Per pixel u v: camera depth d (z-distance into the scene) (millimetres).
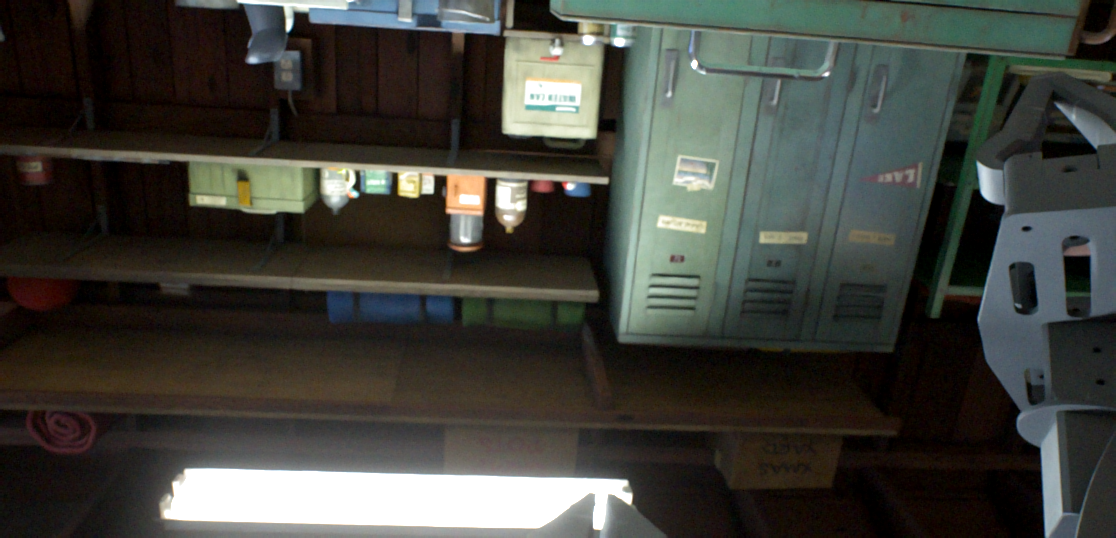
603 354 2718
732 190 2151
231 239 2681
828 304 2291
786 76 518
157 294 2688
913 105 2094
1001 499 3146
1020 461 3112
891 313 2315
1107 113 250
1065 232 216
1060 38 419
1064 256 2711
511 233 2736
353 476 2000
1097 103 259
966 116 2546
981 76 2441
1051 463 234
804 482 2423
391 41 2482
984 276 2419
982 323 264
